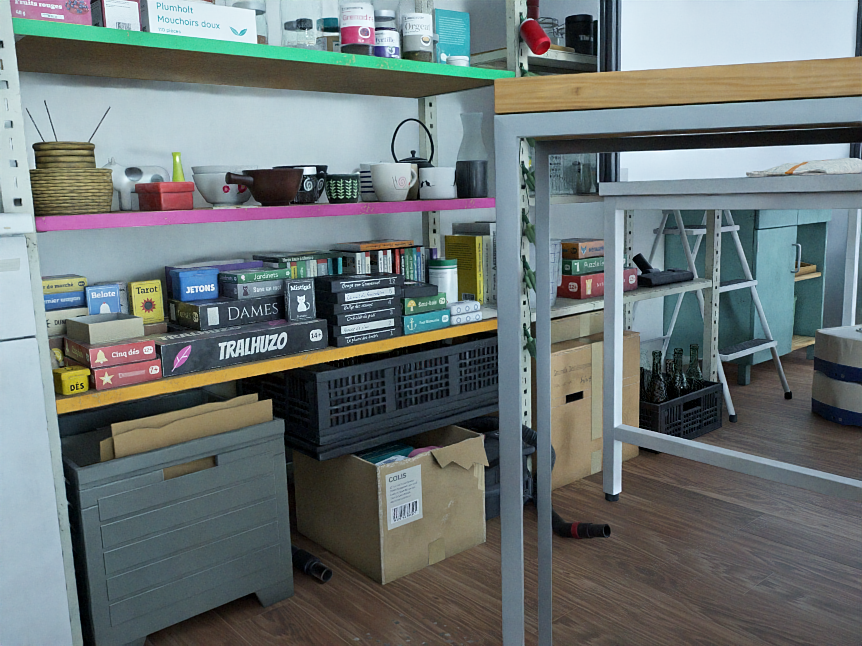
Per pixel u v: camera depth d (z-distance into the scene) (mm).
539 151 1250
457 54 2081
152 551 1474
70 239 1886
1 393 1138
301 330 1681
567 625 1557
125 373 1433
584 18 2189
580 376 2281
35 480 1181
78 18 1338
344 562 1852
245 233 2186
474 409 2022
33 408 1168
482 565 1816
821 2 2819
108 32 1341
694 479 2302
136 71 1655
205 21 1499
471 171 1962
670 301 3558
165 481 1478
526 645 1493
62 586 1223
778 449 2536
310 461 1929
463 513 1878
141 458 1438
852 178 1576
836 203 1615
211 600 1571
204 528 1542
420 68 1792
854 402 2712
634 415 2480
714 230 2705
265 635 1555
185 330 1638
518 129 787
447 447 1815
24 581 1186
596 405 2343
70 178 1360
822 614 1568
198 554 1539
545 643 1390
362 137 2410
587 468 2350
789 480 1768
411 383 1869
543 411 1320
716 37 2358
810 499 2133
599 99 766
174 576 1510
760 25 2533
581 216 3143
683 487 2244
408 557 1780
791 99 739
